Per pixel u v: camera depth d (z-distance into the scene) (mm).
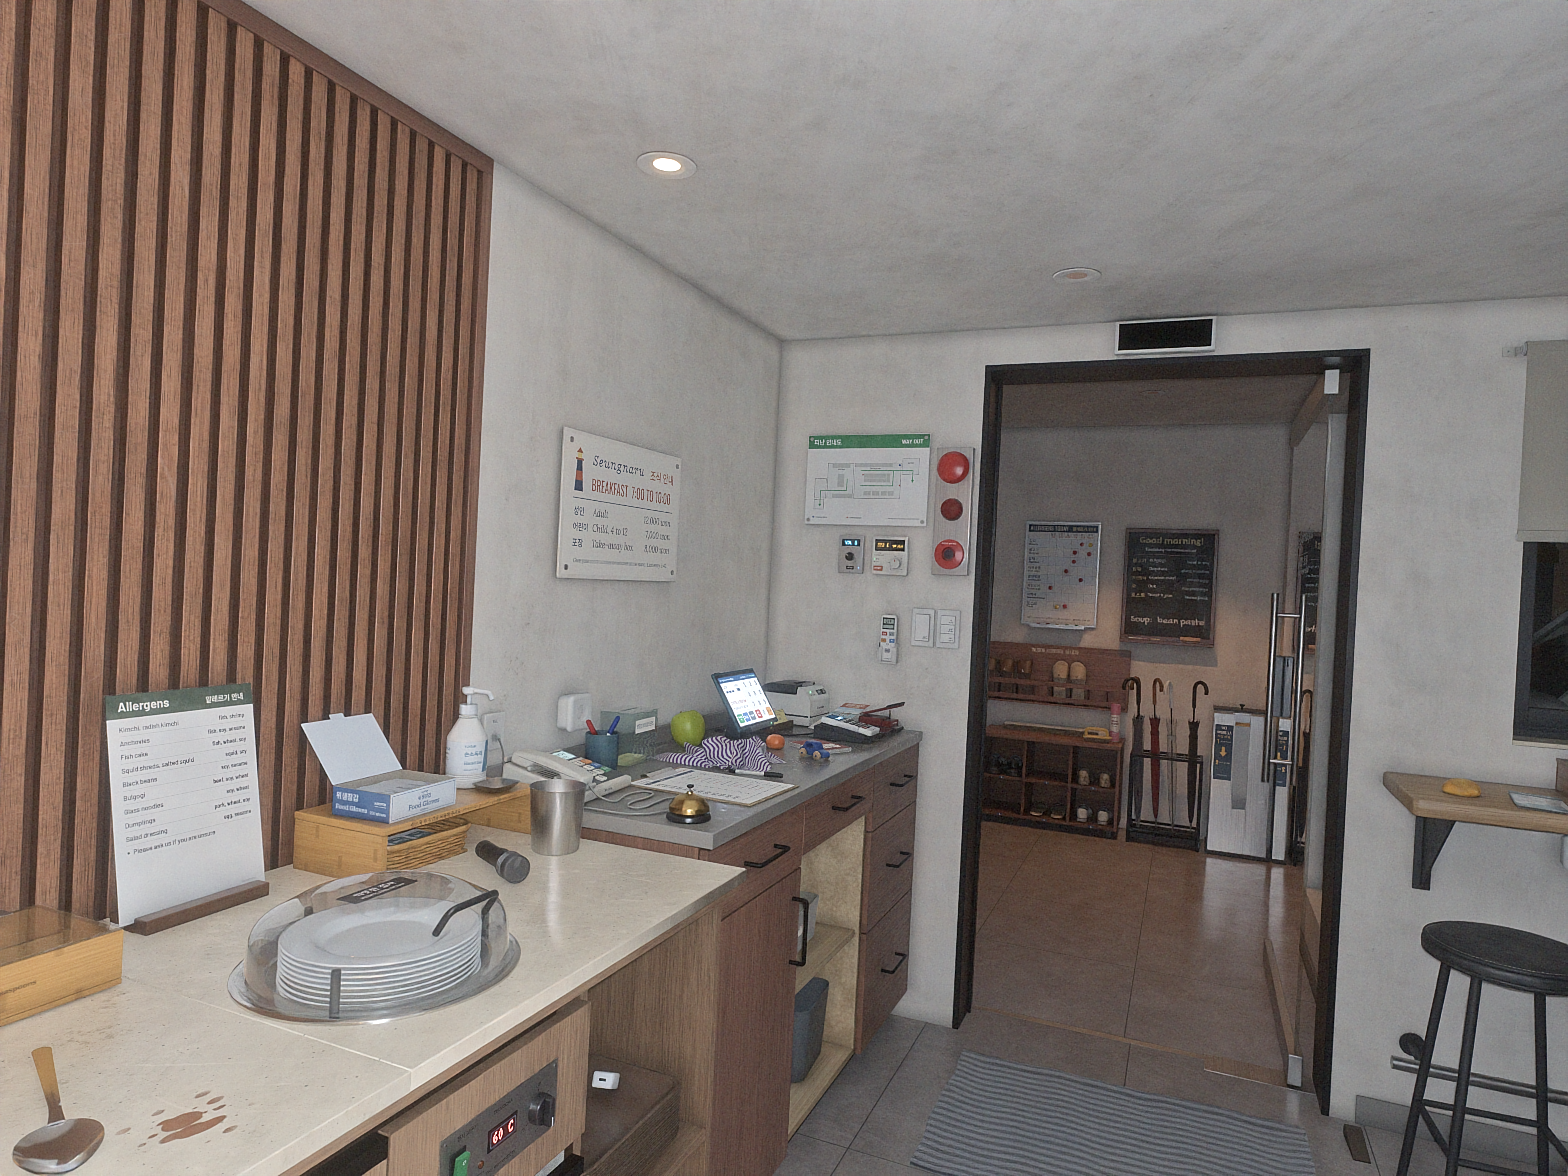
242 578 1419
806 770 2272
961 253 2262
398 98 1638
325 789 1581
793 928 2072
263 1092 870
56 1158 760
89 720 1231
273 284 1459
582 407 2177
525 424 1996
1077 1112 2481
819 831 2192
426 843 1532
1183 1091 2624
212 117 1343
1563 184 1748
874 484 3038
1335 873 2531
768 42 1412
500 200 1893
